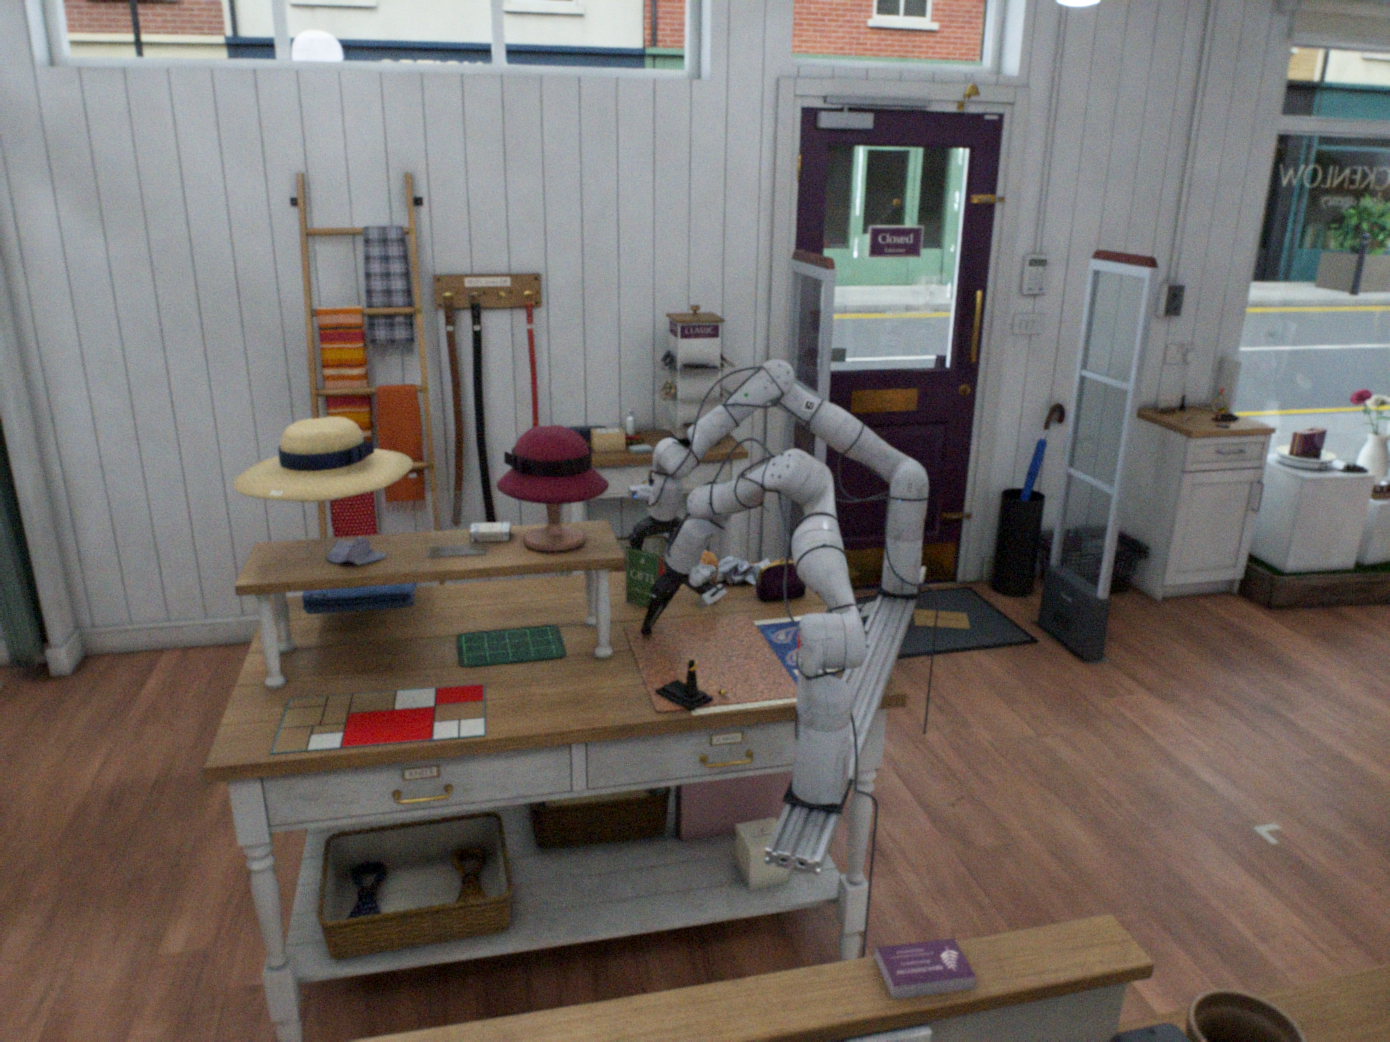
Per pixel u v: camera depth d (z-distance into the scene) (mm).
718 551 4388
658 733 2069
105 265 3552
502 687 2180
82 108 3381
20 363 3569
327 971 2184
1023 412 4581
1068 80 4129
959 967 1023
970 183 4181
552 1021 972
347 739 1970
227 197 3574
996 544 4642
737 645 2378
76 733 3421
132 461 3786
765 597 2614
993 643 4163
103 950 2479
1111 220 4374
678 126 3844
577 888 2454
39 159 3400
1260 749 3424
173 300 3640
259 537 3986
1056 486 4749
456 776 2033
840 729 1695
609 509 4282
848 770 1768
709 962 2486
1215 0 4158
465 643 2369
